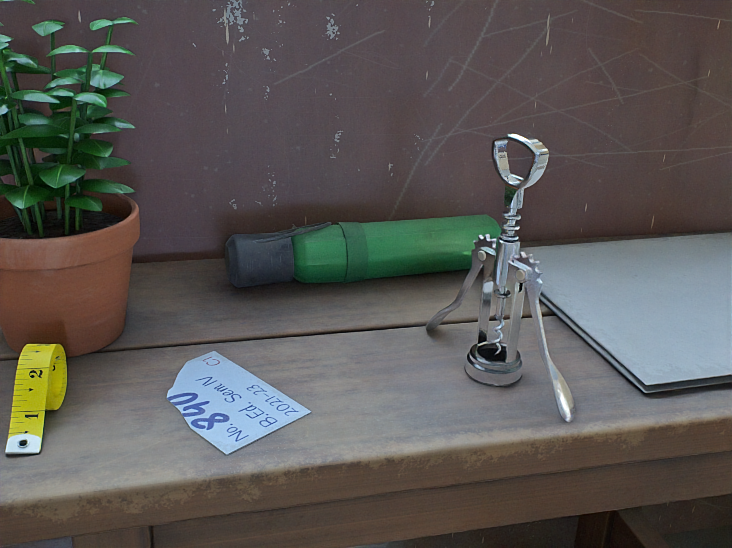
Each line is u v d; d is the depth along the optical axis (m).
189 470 0.445
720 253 0.756
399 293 0.672
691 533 1.070
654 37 0.773
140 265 0.706
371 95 0.728
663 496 0.584
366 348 0.582
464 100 0.752
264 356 0.565
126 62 0.667
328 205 0.762
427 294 0.672
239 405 0.505
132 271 0.693
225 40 0.679
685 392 0.543
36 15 0.637
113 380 0.529
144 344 0.576
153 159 0.704
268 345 0.580
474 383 0.542
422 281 0.697
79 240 0.507
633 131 0.809
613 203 0.838
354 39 0.704
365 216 0.776
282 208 0.752
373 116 0.737
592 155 0.809
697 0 0.768
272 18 0.681
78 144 0.507
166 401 0.508
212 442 0.468
